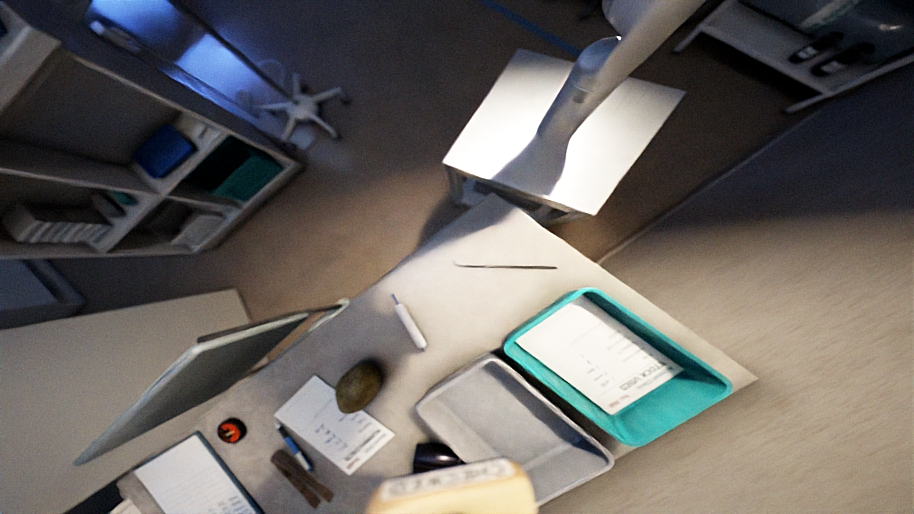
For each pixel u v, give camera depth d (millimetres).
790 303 359
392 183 1146
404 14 1142
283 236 1235
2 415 583
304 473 381
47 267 1456
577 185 507
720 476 257
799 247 430
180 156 784
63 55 474
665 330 315
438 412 344
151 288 1364
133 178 812
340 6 1193
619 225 993
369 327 379
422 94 1126
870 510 190
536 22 1049
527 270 342
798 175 606
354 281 1174
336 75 1194
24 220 709
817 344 298
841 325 299
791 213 512
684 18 243
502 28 1071
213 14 1309
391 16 1152
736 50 933
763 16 811
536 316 325
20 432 593
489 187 829
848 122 663
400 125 1142
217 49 1304
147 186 824
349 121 1182
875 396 236
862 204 423
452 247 359
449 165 552
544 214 906
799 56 775
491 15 1079
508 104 530
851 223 406
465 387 352
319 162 1206
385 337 375
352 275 1175
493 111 535
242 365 498
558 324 326
